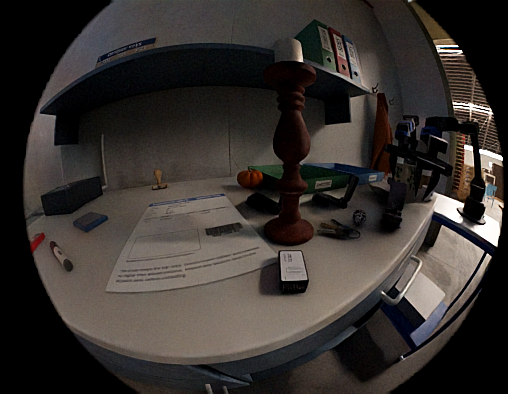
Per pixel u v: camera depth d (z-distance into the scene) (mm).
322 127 840
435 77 586
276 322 85
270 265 152
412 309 336
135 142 512
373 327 510
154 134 542
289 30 595
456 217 237
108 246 139
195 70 405
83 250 105
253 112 681
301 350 116
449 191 810
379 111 900
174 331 65
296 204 201
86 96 221
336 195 384
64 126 206
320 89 623
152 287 100
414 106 1080
